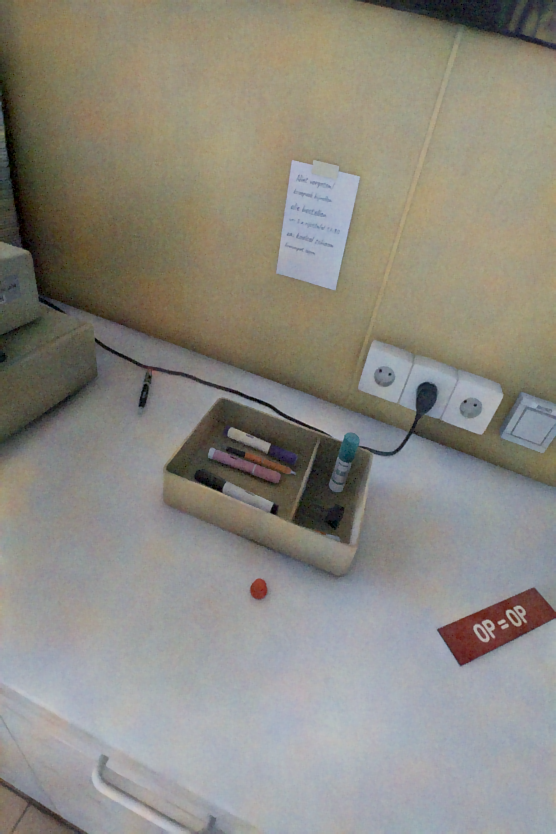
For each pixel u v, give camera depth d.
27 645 0.397
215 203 0.743
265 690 0.412
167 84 0.671
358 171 0.645
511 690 0.462
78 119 0.746
